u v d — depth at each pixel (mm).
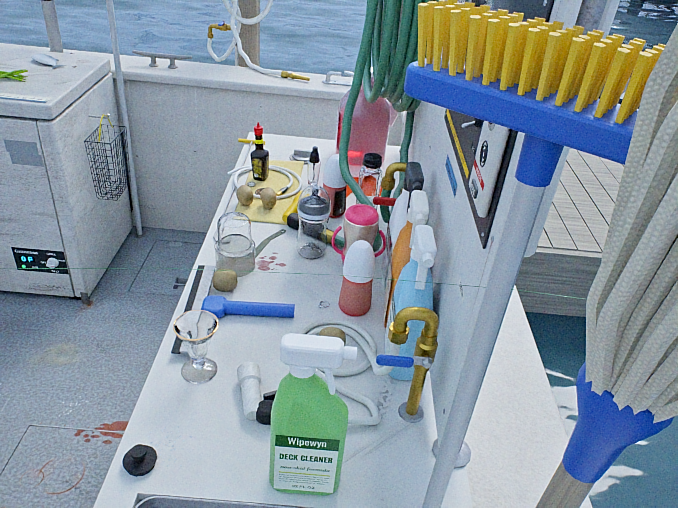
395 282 1033
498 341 1226
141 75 2398
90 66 2228
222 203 1438
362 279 1074
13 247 2210
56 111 1936
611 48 420
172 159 2643
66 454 1788
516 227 502
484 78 454
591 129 414
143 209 2799
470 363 592
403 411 942
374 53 1465
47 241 2190
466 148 834
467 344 742
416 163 1107
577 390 349
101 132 2317
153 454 829
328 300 1164
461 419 633
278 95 2456
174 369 978
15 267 2265
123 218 2649
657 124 287
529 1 601
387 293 1092
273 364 1007
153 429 877
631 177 306
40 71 2137
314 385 711
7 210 2117
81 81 2101
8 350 2116
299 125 2529
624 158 409
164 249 2714
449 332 853
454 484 844
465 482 848
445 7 463
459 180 880
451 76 468
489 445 1004
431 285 932
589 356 327
